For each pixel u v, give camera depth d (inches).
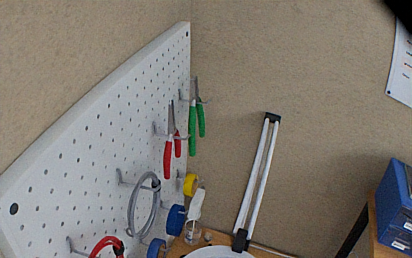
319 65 21.05
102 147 15.65
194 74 27.62
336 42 18.64
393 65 16.49
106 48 14.49
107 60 14.97
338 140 24.97
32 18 9.60
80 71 13.38
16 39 9.44
